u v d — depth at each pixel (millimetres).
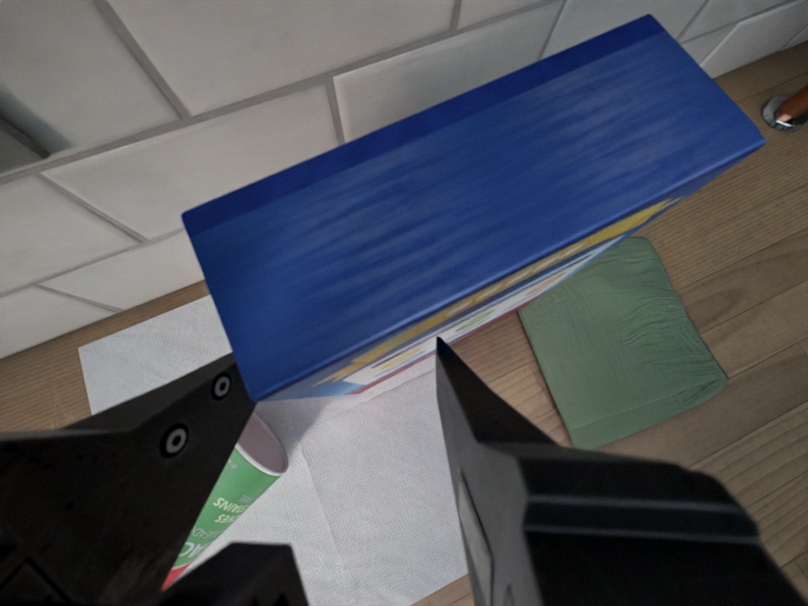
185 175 198
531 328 298
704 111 102
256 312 86
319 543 255
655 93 104
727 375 296
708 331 306
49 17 117
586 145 100
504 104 103
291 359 83
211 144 187
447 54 200
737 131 101
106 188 184
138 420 76
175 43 139
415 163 98
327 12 152
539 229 93
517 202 95
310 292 88
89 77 137
